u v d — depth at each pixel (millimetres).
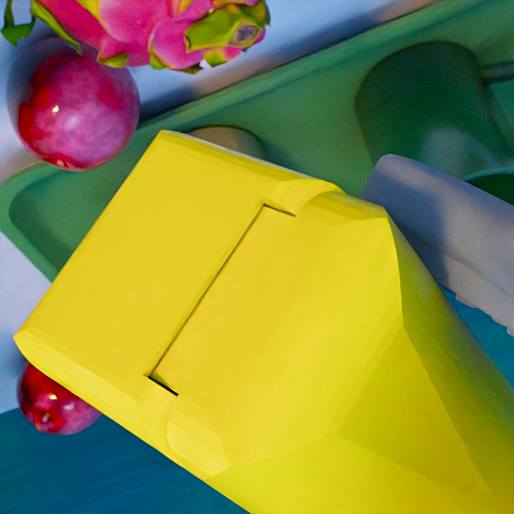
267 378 100
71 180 574
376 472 107
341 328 100
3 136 537
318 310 101
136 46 401
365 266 102
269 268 106
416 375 107
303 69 518
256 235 112
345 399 100
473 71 545
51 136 459
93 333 114
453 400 114
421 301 107
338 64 549
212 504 895
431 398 110
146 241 118
